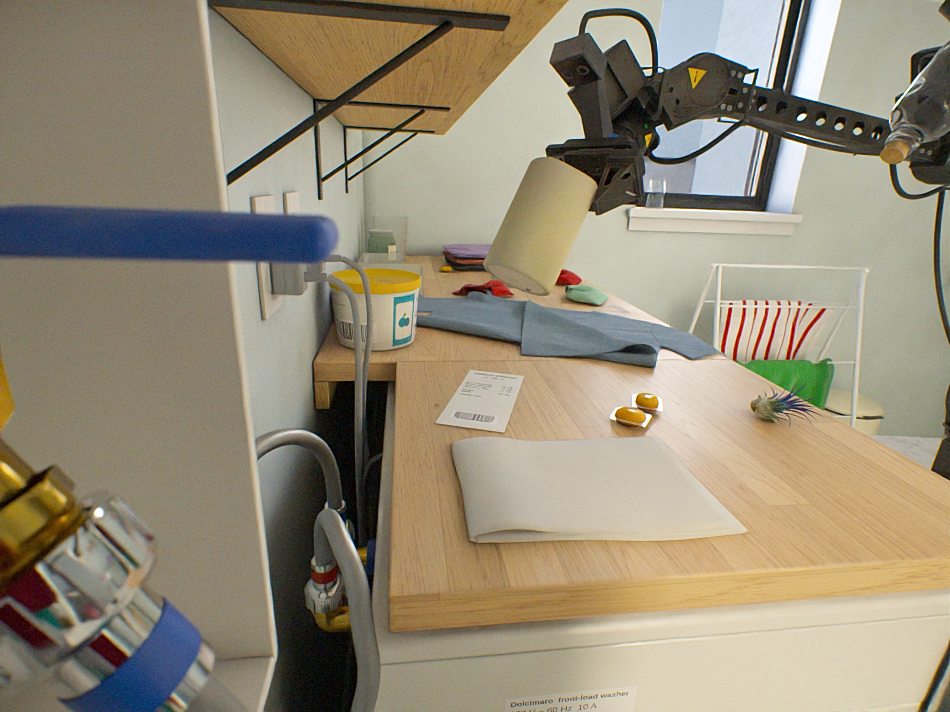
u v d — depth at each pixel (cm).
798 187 195.1
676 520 41.6
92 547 9.2
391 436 65.5
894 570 39.1
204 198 13.0
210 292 13.7
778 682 43.3
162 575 16.4
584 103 54.0
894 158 36.4
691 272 200.6
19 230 7.1
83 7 11.4
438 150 173.7
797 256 204.5
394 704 38.2
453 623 34.9
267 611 17.4
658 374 75.9
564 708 40.7
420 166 174.6
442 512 42.1
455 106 77.9
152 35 11.7
